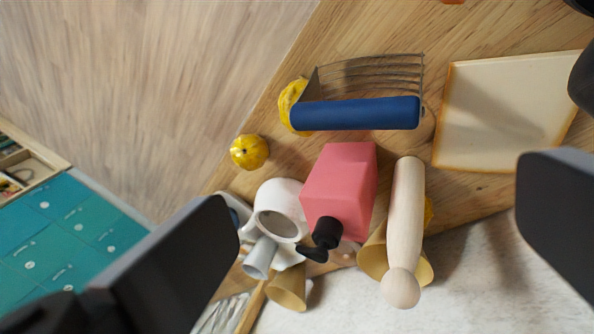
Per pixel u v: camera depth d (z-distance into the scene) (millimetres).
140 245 52
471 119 289
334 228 289
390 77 309
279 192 435
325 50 318
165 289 51
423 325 361
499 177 334
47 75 2151
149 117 1986
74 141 2721
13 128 3000
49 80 2186
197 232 63
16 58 2166
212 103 1652
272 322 743
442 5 250
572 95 186
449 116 296
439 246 431
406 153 363
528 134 276
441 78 289
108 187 3147
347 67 316
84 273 2644
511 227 351
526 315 275
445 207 395
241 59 1379
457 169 328
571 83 190
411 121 198
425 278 383
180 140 2018
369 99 214
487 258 350
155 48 1549
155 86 1751
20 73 2287
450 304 349
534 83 249
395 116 201
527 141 280
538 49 244
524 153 53
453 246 408
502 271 323
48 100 2397
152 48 1558
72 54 1868
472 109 283
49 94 2325
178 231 57
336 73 331
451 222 408
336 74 331
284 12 1151
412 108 195
